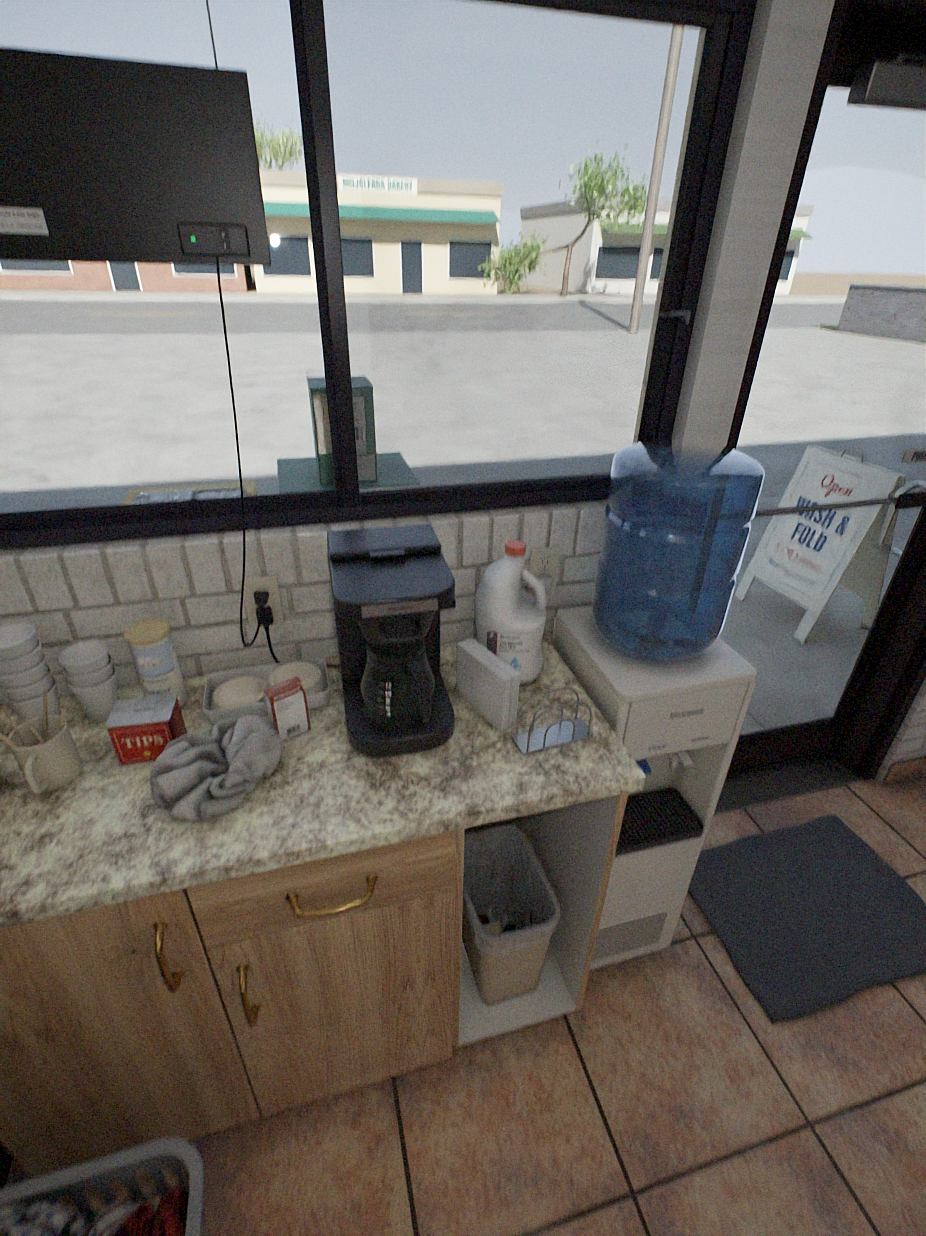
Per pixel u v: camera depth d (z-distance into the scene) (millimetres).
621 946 1616
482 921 1631
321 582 1260
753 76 1018
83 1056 1028
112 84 833
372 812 976
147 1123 1182
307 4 857
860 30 1146
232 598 1217
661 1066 1463
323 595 1270
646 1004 1582
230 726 1085
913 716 2114
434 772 1054
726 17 997
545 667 1330
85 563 1106
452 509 1293
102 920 886
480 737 1133
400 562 1044
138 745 1040
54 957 897
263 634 1275
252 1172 1283
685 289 1194
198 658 1270
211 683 1222
